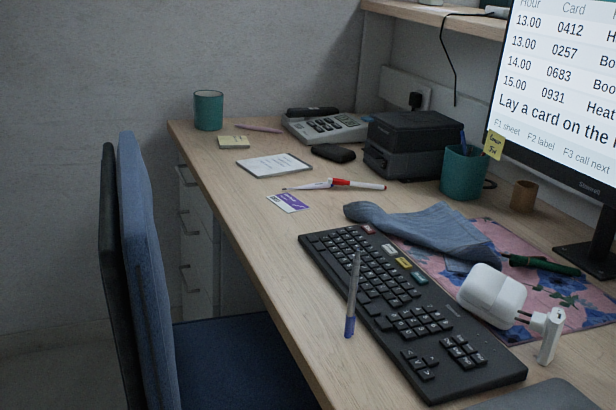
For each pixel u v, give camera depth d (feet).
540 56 3.104
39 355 5.609
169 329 2.318
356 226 3.221
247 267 2.929
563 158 3.022
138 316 2.114
